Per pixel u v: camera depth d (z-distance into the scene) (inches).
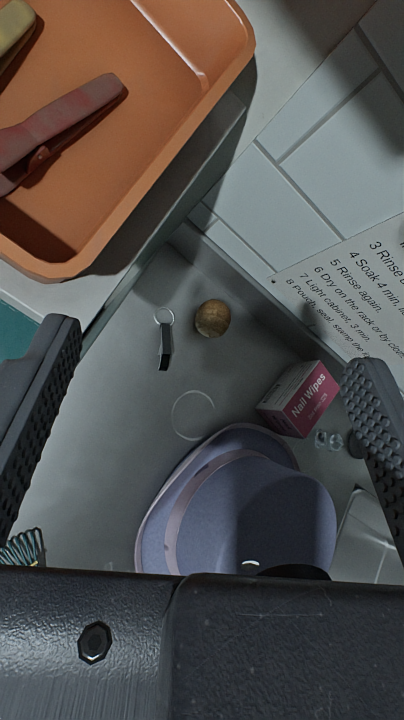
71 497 15.17
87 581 2.08
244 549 13.71
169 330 17.37
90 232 7.59
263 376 20.48
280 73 9.43
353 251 12.95
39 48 7.36
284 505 14.77
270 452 20.14
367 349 18.01
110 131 7.97
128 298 16.97
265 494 14.35
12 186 6.84
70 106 7.04
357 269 13.62
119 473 16.20
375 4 7.24
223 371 19.22
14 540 14.07
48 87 7.39
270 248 15.12
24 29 6.92
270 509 14.42
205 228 16.08
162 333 17.13
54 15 7.55
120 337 16.65
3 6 7.09
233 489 15.21
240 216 14.34
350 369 5.25
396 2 7.06
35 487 14.54
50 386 3.89
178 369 17.96
